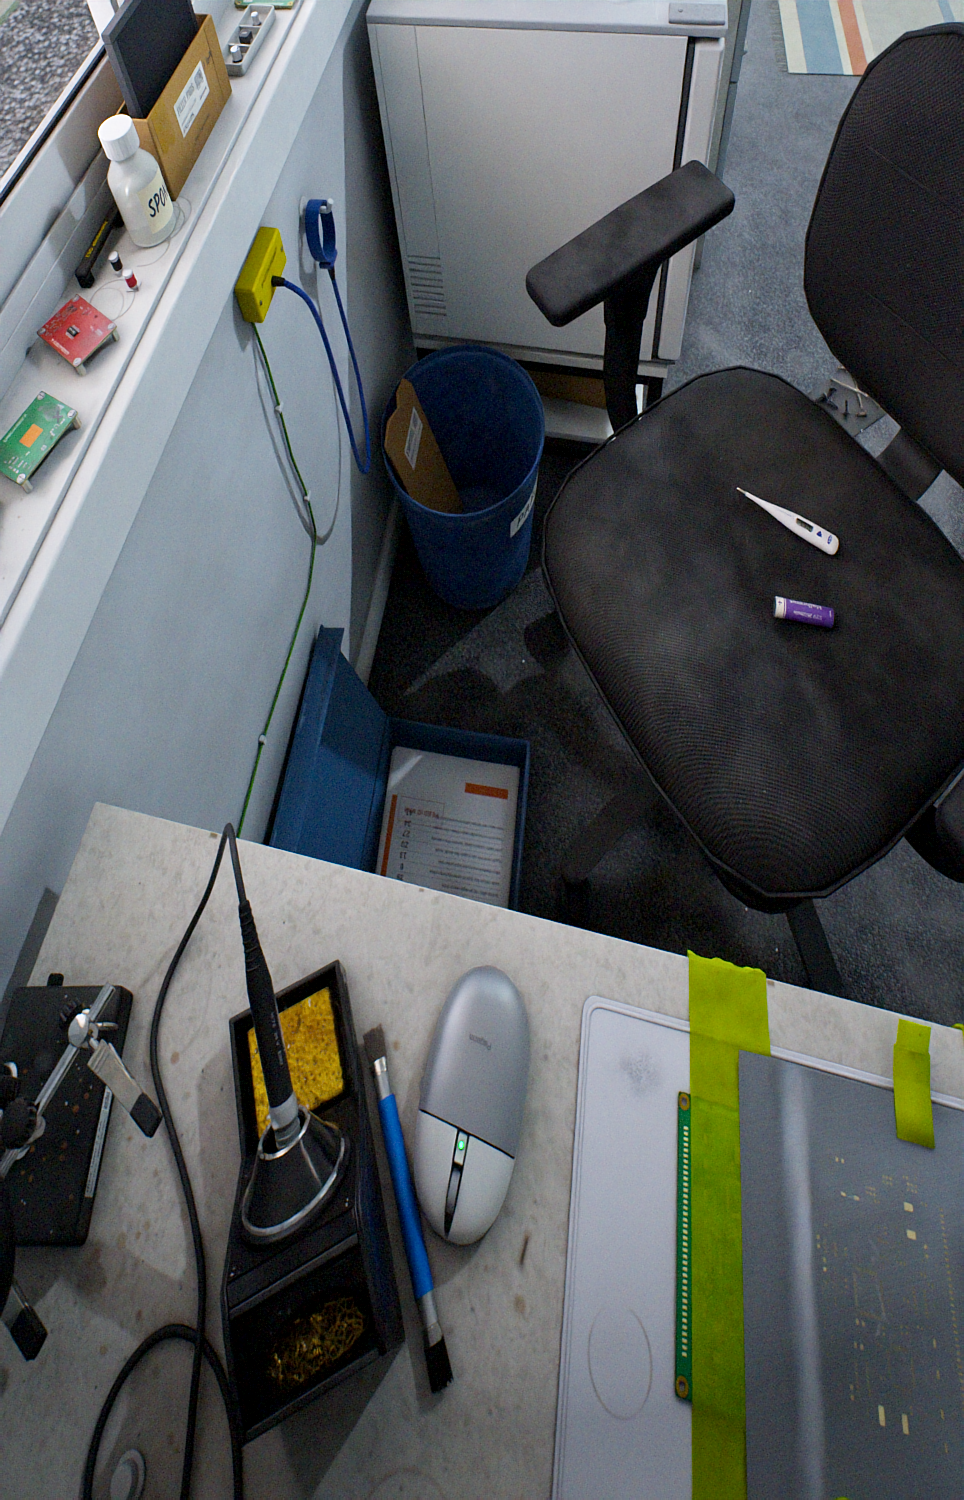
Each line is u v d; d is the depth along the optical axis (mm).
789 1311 411
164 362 676
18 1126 404
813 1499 378
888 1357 401
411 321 1413
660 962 502
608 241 966
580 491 1041
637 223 978
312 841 1072
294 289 860
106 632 652
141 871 560
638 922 1162
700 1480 387
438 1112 453
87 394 631
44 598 550
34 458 586
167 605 742
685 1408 400
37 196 670
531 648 1398
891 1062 465
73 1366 430
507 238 1248
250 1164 446
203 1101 486
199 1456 408
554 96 1077
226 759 888
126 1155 476
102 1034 489
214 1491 401
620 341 1076
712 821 825
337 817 1137
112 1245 455
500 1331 422
